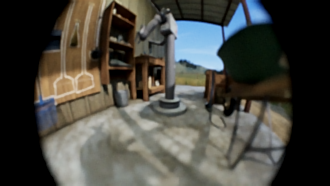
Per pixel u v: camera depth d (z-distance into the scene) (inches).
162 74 86.88
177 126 31.68
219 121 33.03
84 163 11.51
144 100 63.05
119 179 11.41
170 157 18.21
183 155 18.57
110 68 37.13
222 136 23.33
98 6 22.43
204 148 19.93
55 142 11.08
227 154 15.47
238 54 12.96
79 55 24.61
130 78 58.55
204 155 17.65
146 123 33.65
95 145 18.29
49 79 11.81
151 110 46.99
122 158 16.65
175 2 64.67
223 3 40.63
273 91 4.33
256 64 8.82
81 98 31.09
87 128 24.99
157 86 80.64
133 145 21.52
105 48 33.07
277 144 9.02
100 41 34.63
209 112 43.21
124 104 51.17
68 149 12.37
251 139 8.55
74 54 21.79
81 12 15.54
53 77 13.70
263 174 5.83
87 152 14.90
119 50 51.14
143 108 49.76
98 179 9.70
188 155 18.42
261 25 3.95
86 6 16.05
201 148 20.12
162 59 79.46
